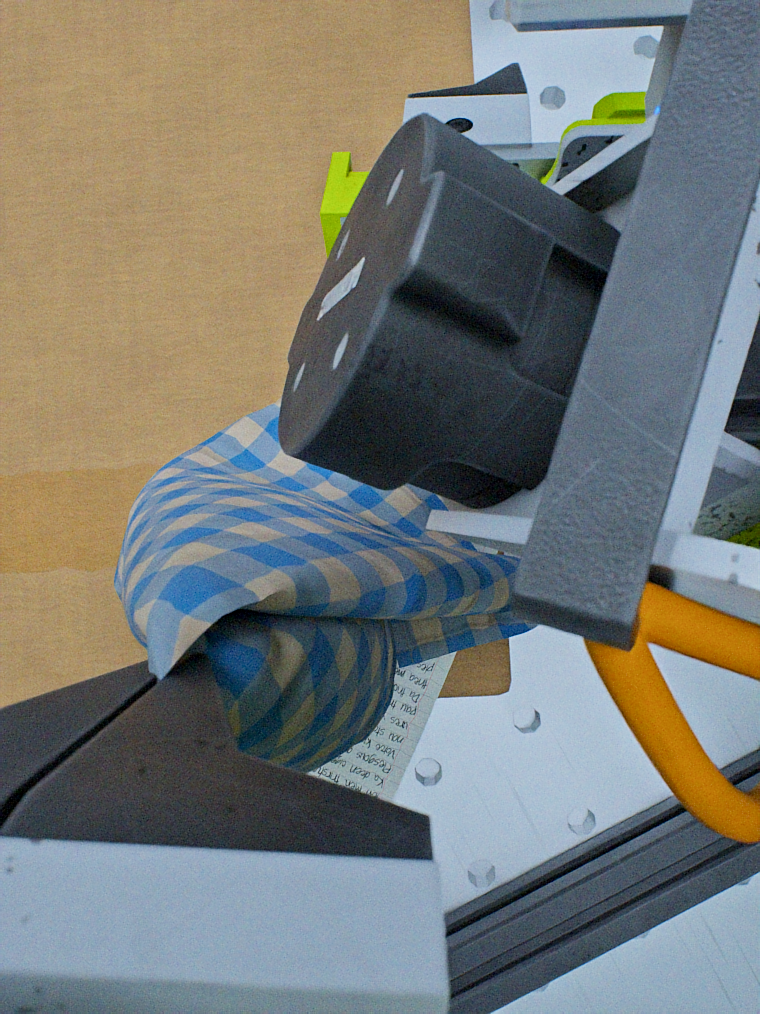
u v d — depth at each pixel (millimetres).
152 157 331
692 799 85
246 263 325
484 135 194
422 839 60
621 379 74
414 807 310
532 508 116
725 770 301
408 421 105
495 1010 275
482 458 111
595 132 172
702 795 85
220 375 322
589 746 308
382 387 101
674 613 76
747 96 77
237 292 325
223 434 311
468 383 102
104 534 320
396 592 179
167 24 334
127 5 336
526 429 108
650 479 70
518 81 222
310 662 153
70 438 324
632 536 70
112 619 318
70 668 317
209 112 331
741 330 93
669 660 309
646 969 301
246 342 323
